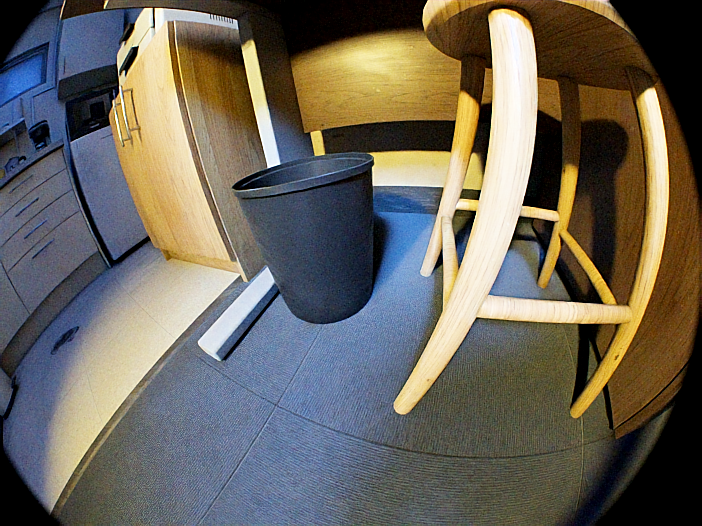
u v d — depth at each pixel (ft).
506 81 0.242
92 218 2.590
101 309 1.854
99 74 1.965
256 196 0.843
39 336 1.336
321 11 1.010
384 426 0.746
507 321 1.000
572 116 0.396
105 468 0.368
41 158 1.151
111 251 2.911
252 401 0.933
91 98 1.695
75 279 2.364
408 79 1.177
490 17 0.182
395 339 1.133
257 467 0.631
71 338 1.371
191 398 0.940
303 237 0.942
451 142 1.832
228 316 1.325
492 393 0.706
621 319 0.210
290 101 1.511
